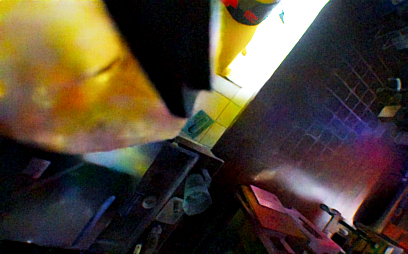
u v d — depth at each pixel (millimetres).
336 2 1400
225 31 232
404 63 1887
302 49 1385
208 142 369
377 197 2327
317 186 1832
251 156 1443
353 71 1641
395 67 1848
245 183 1484
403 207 2095
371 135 1968
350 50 1568
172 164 410
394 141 2166
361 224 2204
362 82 1719
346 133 1806
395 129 2114
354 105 1753
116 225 396
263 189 1572
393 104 1910
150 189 405
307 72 1453
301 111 1525
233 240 1320
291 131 1536
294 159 1626
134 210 403
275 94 1390
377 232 2047
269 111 1406
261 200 1322
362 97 1769
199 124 304
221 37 240
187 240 1405
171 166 411
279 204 1461
